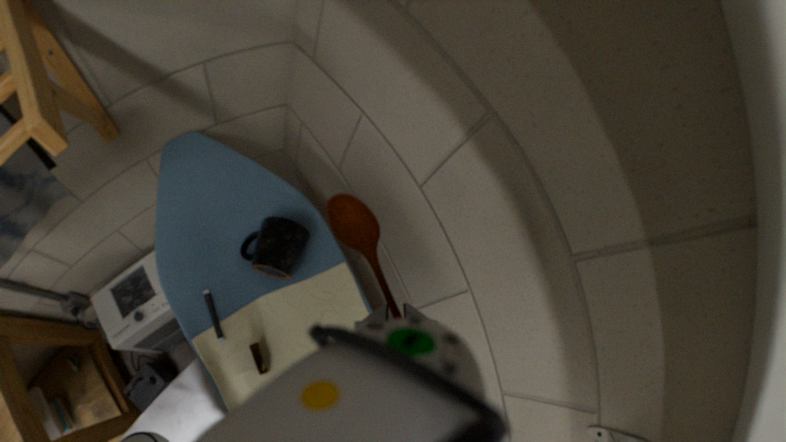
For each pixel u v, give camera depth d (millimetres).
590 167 75
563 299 210
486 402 59
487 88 84
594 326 185
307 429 68
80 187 297
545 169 117
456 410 70
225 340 461
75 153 203
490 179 187
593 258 140
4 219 119
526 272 240
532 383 335
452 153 198
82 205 354
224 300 440
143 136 271
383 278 209
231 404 496
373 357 80
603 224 104
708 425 74
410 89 145
